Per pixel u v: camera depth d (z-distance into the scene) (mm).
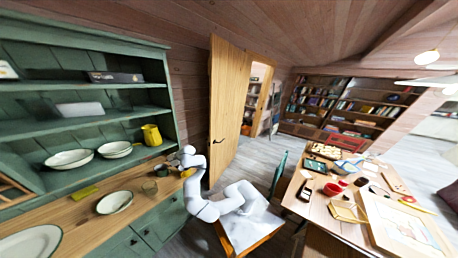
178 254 1067
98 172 622
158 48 576
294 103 3063
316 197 959
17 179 433
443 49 3497
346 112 2840
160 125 954
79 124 490
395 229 749
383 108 2331
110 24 591
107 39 446
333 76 2689
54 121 500
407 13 1788
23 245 514
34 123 472
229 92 1185
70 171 616
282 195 1243
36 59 480
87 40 414
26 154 558
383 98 2441
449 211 1623
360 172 1268
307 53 2688
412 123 2392
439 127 3771
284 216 979
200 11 875
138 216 665
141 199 740
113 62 644
